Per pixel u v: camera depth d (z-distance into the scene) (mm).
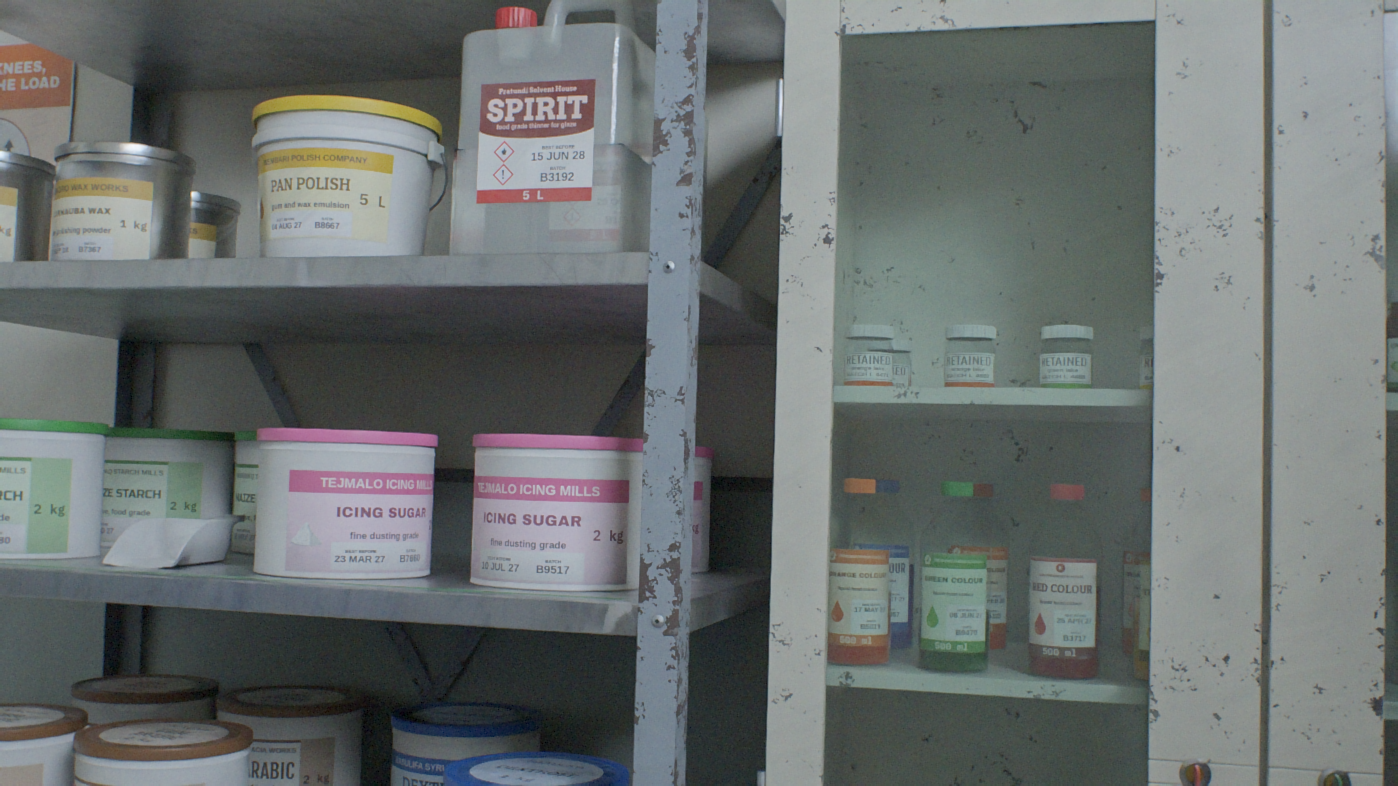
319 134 1541
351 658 2058
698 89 1346
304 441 1481
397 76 2056
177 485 1894
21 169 1648
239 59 1989
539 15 1763
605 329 1761
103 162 1564
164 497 1885
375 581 1462
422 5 1736
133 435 1880
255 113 1594
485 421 2028
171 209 1606
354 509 1478
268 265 1442
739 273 1947
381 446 1494
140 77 2094
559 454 1420
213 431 1931
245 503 1842
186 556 1568
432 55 1947
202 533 1598
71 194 1569
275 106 1559
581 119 1431
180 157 1614
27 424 1603
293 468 1482
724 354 1945
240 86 2132
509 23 1506
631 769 1940
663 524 1314
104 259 1559
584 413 1991
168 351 2171
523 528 1420
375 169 1562
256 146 1593
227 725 1679
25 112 2261
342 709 1851
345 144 1549
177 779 1529
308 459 1478
